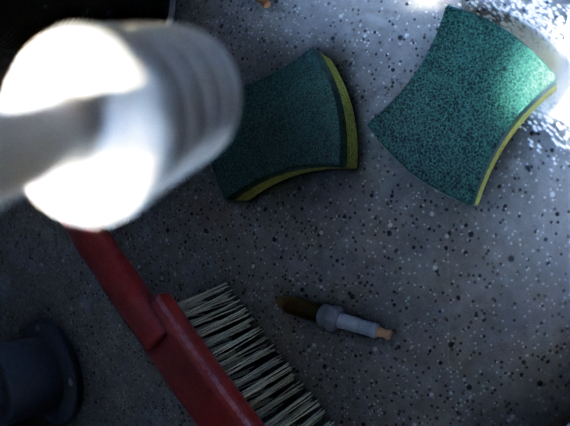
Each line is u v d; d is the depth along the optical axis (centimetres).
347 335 31.5
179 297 37.9
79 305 43.6
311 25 32.4
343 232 31.6
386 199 30.2
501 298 27.0
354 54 31.0
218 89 6.2
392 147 27.1
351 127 30.3
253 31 34.5
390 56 29.9
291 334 33.4
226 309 34.8
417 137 26.5
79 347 43.8
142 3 35.0
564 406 25.0
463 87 25.2
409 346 29.6
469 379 27.8
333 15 31.6
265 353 33.4
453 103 25.5
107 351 42.0
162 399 39.0
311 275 32.7
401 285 29.8
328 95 28.9
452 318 28.3
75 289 43.8
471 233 27.8
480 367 27.5
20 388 39.4
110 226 41.4
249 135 31.5
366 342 30.9
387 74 30.0
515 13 26.1
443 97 25.7
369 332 29.3
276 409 33.8
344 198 31.5
